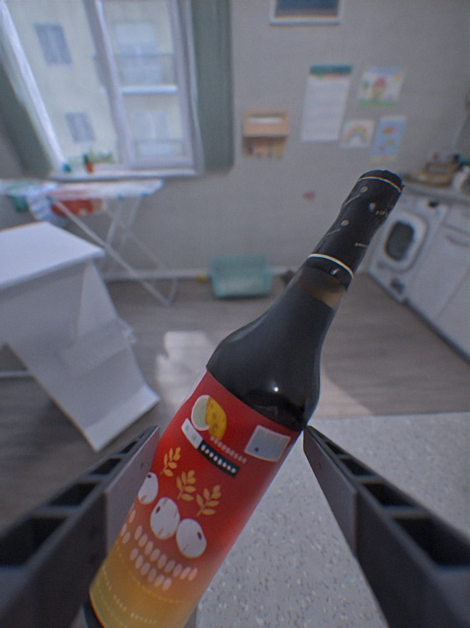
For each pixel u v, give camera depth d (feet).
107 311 3.295
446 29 4.992
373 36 5.035
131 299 7.350
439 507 0.785
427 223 5.851
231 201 7.014
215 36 4.832
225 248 7.913
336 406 4.308
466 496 0.807
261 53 5.152
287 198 7.007
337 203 7.132
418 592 0.167
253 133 5.799
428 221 5.817
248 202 7.045
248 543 0.724
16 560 0.199
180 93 5.692
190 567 0.333
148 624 0.327
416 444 0.949
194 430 0.359
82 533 0.213
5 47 4.832
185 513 0.332
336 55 5.201
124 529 0.362
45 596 0.169
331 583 0.655
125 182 6.323
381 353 5.341
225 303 7.080
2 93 5.240
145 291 7.726
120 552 0.349
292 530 0.747
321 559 0.693
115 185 5.841
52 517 0.211
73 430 4.027
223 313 6.675
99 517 0.240
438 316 5.575
